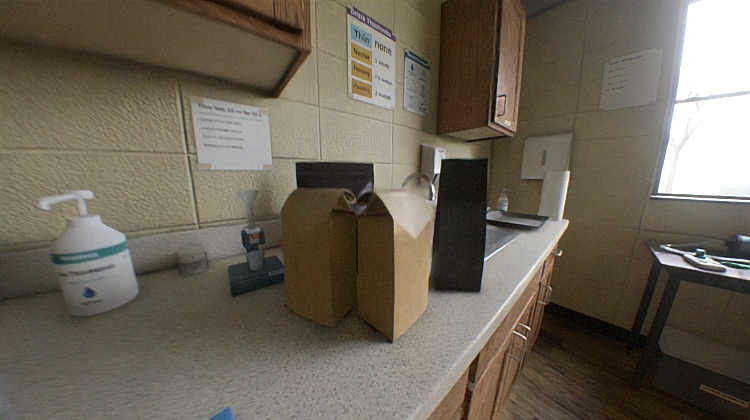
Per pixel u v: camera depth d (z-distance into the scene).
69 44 0.344
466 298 0.383
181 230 0.528
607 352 1.153
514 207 1.693
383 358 0.255
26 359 0.226
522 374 1.060
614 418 0.805
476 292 0.402
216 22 0.325
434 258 0.425
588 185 1.308
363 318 0.329
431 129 1.169
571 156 1.362
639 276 1.150
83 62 0.379
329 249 0.286
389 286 0.275
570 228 1.409
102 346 0.258
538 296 0.892
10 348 0.238
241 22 0.313
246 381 0.223
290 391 0.213
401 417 0.188
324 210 0.292
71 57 0.364
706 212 0.927
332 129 0.770
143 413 0.183
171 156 0.495
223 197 0.580
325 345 0.277
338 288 0.316
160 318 0.322
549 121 1.436
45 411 0.172
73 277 0.301
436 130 1.202
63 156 0.382
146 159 0.466
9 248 0.349
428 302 0.373
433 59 1.094
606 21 1.131
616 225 1.217
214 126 0.538
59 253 0.291
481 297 0.384
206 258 0.511
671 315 1.049
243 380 0.224
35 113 0.350
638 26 1.032
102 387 0.203
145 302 0.364
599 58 1.184
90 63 0.386
